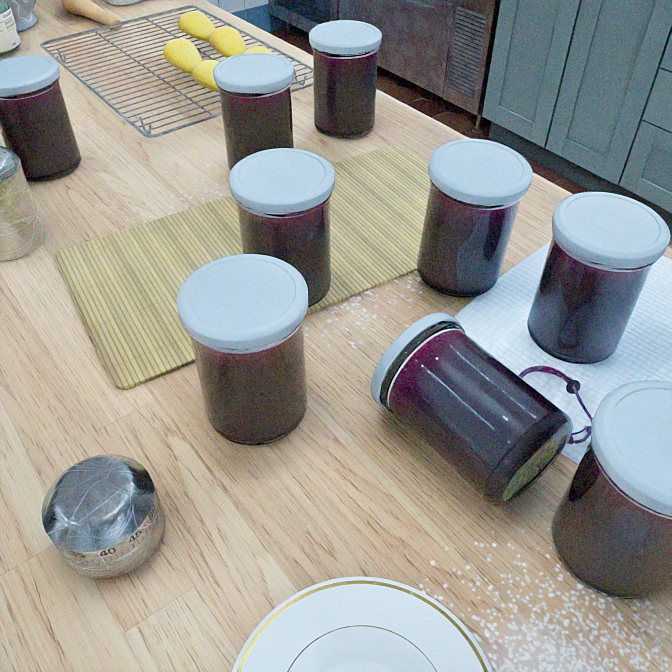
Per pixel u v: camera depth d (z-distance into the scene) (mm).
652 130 1989
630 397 355
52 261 632
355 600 376
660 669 364
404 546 420
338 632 365
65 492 389
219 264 438
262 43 979
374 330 563
